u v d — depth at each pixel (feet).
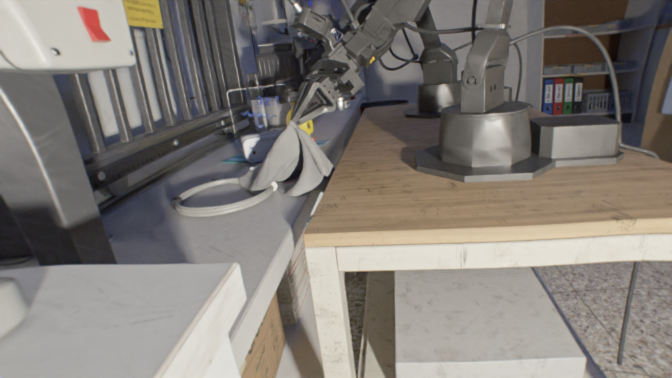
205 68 3.072
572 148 1.670
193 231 1.497
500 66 1.761
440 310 2.343
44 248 0.963
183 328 0.474
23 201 0.917
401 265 1.259
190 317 0.496
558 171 1.606
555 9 10.273
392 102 7.293
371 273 3.486
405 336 2.157
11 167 0.885
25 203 0.918
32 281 0.627
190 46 2.784
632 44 9.912
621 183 1.401
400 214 1.338
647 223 1.111
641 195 1.277
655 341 2.918
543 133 1.698
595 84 10.850
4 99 0.829
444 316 2.286
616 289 3.519
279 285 2.684
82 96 1.715
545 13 10.337
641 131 9.126
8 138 0.859
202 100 2.924
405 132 2.732
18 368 0.441
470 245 1.206
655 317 3.147
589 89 10.916
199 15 2.935
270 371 2.217
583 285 3.648
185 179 2.261
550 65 10.733
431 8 10.620
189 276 0.599
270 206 1.682
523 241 1.186
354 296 3.897
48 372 0.424
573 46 10.558
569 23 10.360
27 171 0.886
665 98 5.662
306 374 2.331
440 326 2.206
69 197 0.949
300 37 2.599
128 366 0.413
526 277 2.575
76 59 0.770
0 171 0.891
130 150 1.976
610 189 1.358
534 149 1.807
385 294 3.087
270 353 2.246
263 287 1.099
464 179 1.586
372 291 3.143
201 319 0.498
